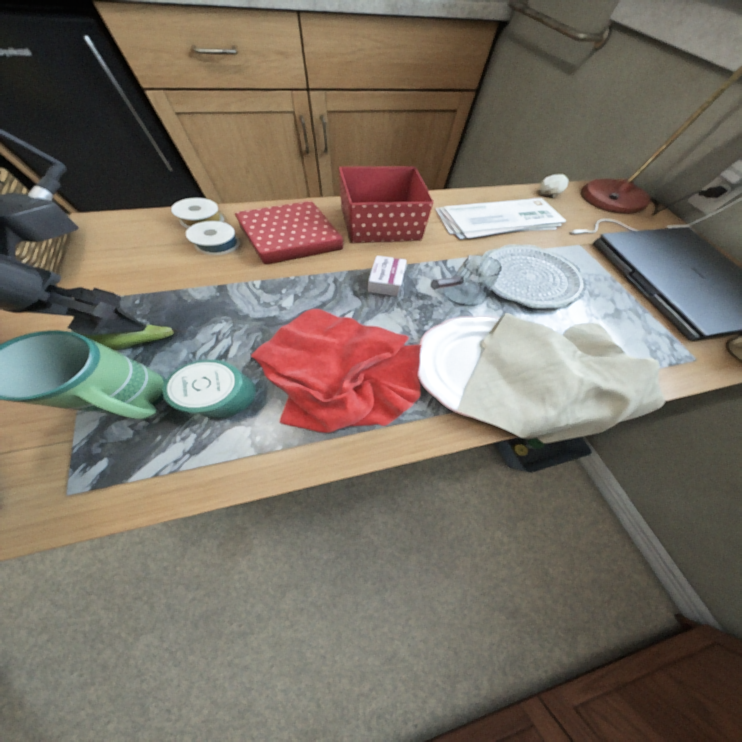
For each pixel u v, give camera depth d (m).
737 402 0.601
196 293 0.400
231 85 0.819
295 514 0.909
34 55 0.703
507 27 0.824
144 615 0.766
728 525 0.685
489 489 0.989
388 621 0.797
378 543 0.887
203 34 0.716
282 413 0.320
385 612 0.807
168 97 0.814
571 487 1.013
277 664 0.739
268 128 0.945
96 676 0.705
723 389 0.616
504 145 0.960
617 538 0.944
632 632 0.826
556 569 0.888
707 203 0.550
